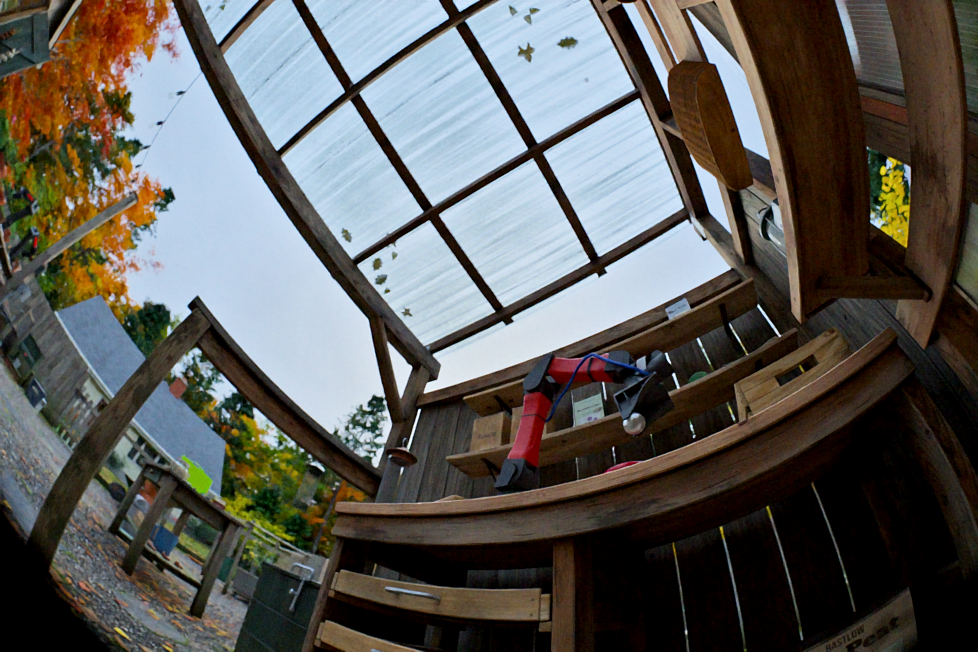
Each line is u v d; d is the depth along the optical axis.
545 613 0.322
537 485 1.083
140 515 0.894
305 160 1.817
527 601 0.352
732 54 0.944
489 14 1.611
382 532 0.562
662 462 0.457
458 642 0.581
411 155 1.850
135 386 0.588
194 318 0.914
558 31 1.656
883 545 0.222
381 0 1.550
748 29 0.287
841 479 0.501
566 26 1.647
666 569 0.605
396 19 1.586
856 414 0.307
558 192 1.917
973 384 0.138
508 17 1.613
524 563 0.726
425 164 1.867
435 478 1.313
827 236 0.375
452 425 1.574
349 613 0.431
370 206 1.922
